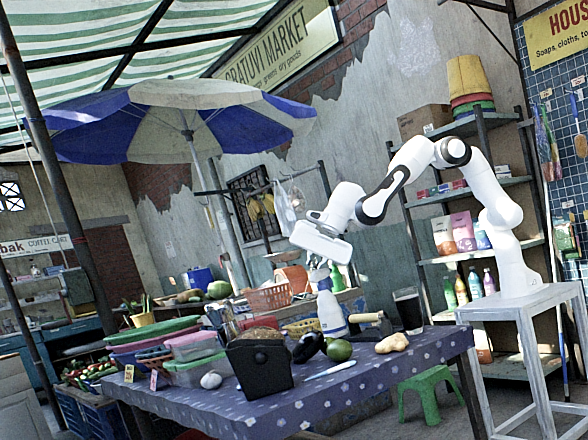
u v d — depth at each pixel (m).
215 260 6.103
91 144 3.482
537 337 3.118
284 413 1.082
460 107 2.656
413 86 3.253
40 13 2.552
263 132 4.099
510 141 2.859
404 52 3.225
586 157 2.554
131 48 3.508
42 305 6.702
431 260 3.028
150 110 3.557
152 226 7.254
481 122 2.520
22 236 6.595
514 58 2.625
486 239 2.857
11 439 3.506
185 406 1.277
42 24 2.658
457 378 3.522
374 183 3.769
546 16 2.479
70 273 1.989
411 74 3.237
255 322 2.146
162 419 3.303
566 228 2.608
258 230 5.141
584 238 2.686
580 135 2.427
